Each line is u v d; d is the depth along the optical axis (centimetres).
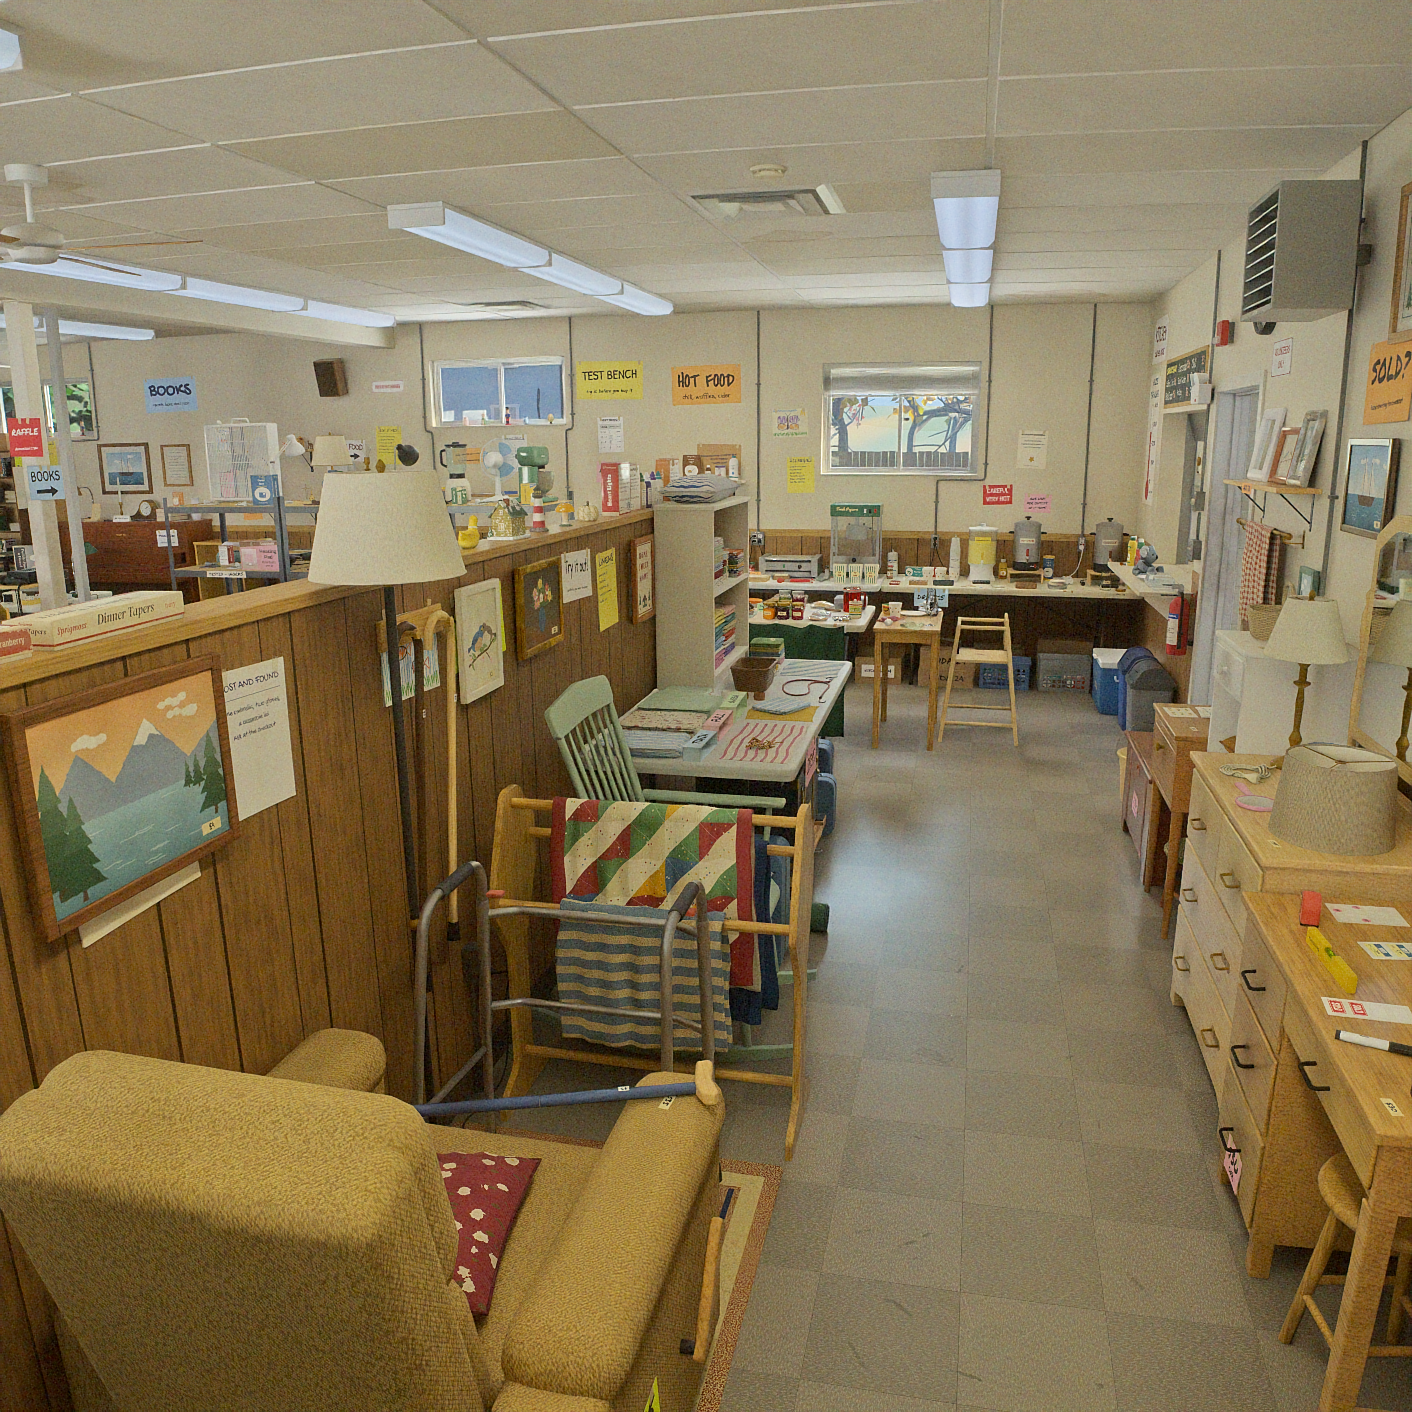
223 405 970.7
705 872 280.8
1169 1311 227.5
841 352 843.5
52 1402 160.6
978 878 461.1
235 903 203.0
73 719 158.7
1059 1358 216.3
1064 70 284.4
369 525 213.2
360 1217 113.7
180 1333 130.6
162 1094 128.1
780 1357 218.3
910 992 366.6
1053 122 333.5
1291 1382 207.7
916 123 337.3
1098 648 768.2
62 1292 132.9
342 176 396.3
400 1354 122.3
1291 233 328.4
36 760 152.3
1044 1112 299.3
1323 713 332.1
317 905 230.0
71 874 159.4
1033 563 807.3
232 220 468.6
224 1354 130.5
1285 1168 227.5
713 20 251.1
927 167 393.7
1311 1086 191.3
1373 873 249.1
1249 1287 233.2
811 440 864.3
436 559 219.7
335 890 236.7
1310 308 332.4
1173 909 427.8
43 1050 158.8
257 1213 115.1
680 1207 175.8
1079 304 797.6
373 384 934.1
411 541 216.0
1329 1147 224.3
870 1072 320.2
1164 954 390.5
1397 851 256.5
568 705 323.3
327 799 232.1
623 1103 306.0
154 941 181.8
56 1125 125.3
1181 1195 264.0
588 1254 160.4
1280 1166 227.7
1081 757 633.1
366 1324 119.2
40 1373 158.3
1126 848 492.4
